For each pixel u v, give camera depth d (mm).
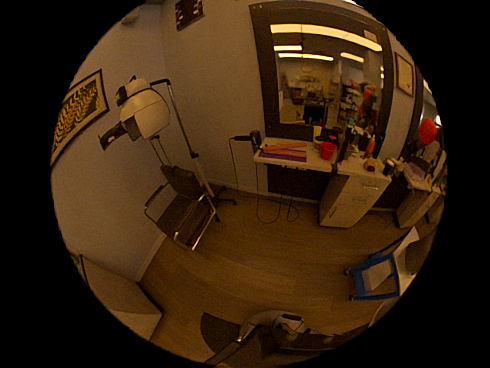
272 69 663
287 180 1304
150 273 800
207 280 855
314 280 729
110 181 605
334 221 978
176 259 1018
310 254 954
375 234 816
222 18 417
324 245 984
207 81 892
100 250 338
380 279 270
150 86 506
